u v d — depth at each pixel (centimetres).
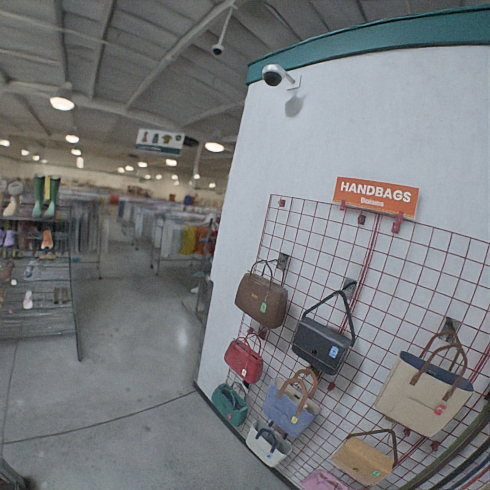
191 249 471.5
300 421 75.2
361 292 80.0
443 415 34.3
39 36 195.6
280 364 109.7
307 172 101.4
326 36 81.4
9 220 205.7
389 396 49.6
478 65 33.5
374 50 65.4
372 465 46.1
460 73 40.2
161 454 104.8
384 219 73.5
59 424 92.8
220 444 125.7
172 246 436.1
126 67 368.9
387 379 53.4
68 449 78.3
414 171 63.0
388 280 71.5
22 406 87.4
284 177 112.4
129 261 490.0
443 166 53.8
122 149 1587.4
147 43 282.8
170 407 152.5
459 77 41.1
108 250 526.9
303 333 79.4
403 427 54.6
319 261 96.2
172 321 295.7
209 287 162.8
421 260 61.8
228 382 144.3
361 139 79.1
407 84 58.9
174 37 265.1
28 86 375.6
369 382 69.1
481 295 42.9
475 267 45.6
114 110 623.6
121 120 844.8
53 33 179.1
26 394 99.0
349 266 84.8
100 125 944.9
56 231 267.9
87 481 63.7
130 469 84.8
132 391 156.5
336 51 79.2
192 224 525.4
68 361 157.6
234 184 143.9
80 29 205.1
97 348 193.4
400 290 67.4
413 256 64.3
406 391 45.4
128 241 664.1
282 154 113.2
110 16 193.2
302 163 103.5
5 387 91.5
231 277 143.9
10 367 111.6
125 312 282.0
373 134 74.6
